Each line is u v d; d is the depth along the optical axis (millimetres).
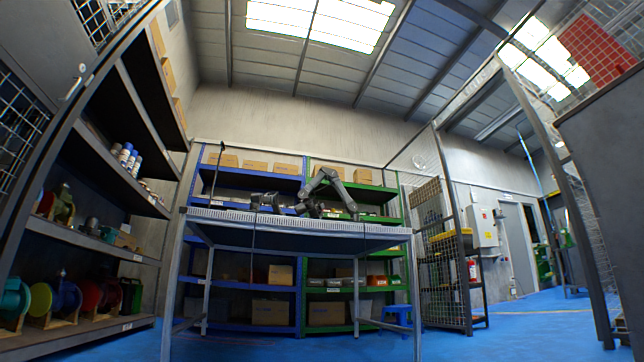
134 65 1300
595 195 425
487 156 4683
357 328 1966
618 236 356
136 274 2078
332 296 2643
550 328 1200
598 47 791
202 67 3237
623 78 344
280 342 1752
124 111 1258
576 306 1594
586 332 907
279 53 3084
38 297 648
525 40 2459
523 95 1333
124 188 1427
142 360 872
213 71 3310
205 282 1916
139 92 1541
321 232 1296
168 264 2292
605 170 402
